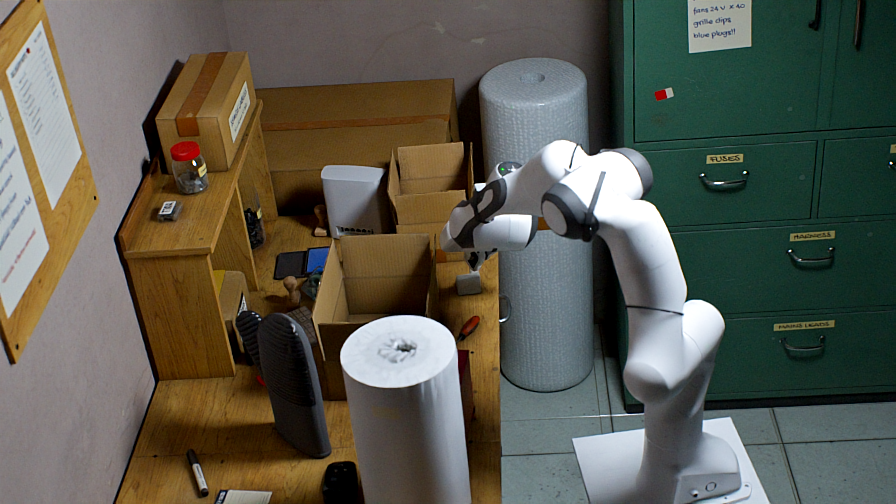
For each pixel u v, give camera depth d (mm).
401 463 2171
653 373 2123
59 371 2228
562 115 3392
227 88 2862
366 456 2206
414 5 3593
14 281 2030
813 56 3112
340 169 3138
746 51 3110
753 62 3127
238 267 2997
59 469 2202
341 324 2518
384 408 2104
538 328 3777
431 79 3683
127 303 2620
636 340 2160
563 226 2132
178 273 2602
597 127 3795
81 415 2322
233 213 2911
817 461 3565
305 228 3267
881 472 3505
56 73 2265
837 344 3616
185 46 3188
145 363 2717
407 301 2875
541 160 2227
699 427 2280
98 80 2520
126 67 2703
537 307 3733
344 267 2837
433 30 3635
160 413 2671
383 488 2223
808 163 3283
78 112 2396
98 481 2391
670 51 3117
